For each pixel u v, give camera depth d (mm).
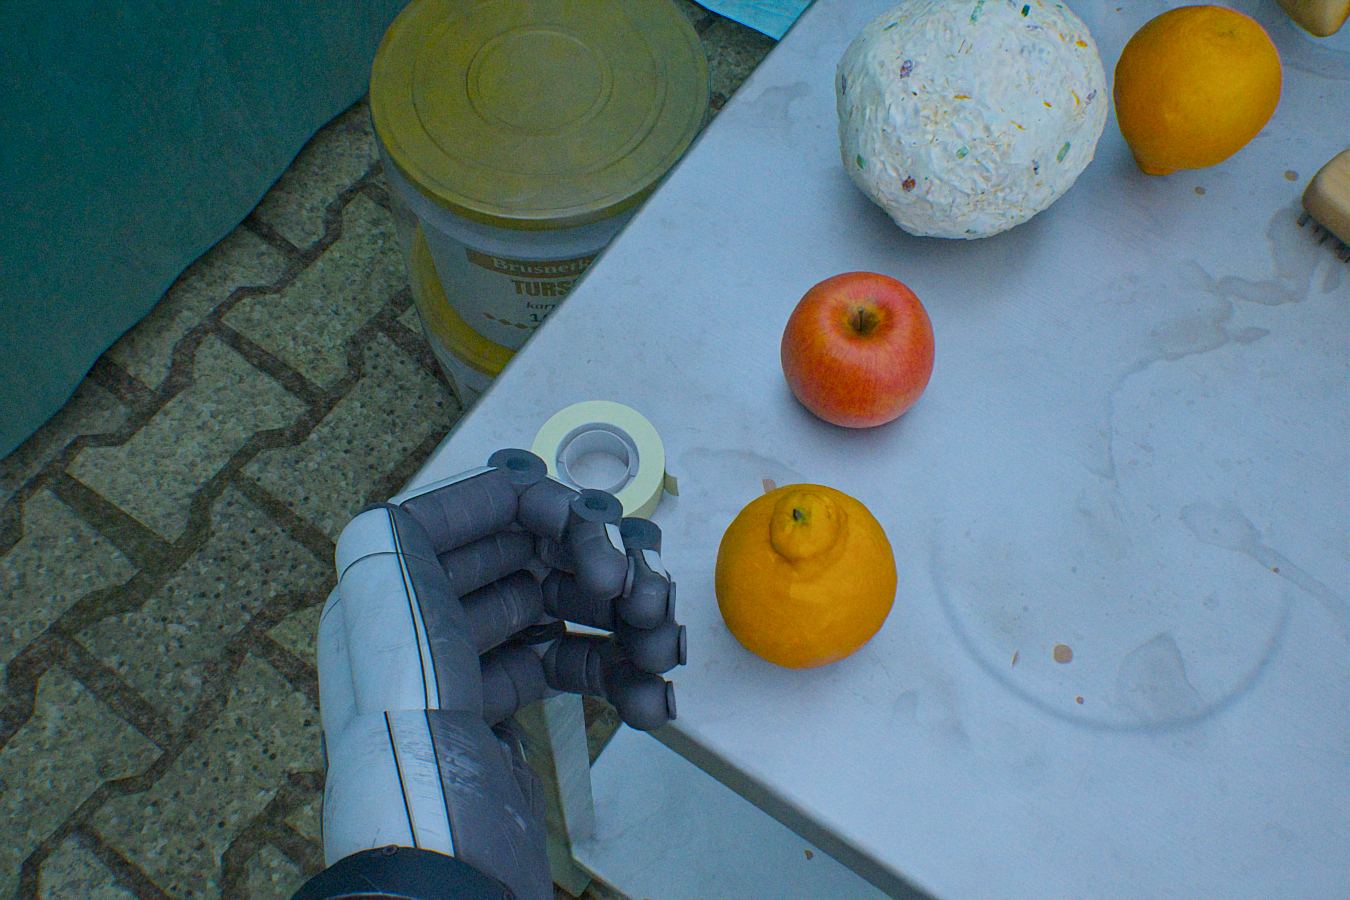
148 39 1330
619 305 670
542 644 527
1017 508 627
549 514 475
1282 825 569
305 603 1455
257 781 1374
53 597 1453
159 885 1333
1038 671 595
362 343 1588
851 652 565
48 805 1362
